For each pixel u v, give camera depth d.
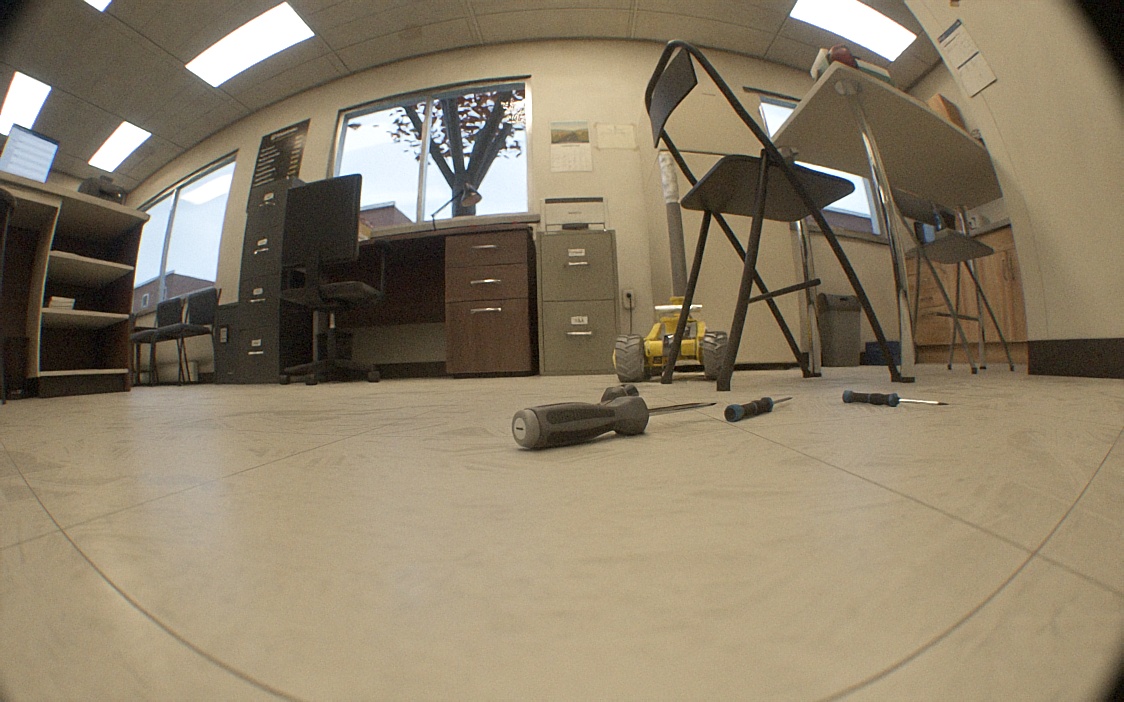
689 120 2.181
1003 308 1.482
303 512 0.151
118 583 0.054
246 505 0.149
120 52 0.857
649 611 0.087
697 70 2.867
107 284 1.490
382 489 0.193
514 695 0.060
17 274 0.528
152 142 2.574
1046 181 0.304
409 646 0.073
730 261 2.191
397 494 0.186
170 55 1.454
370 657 0.067
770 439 0.280
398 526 0.145
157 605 0.056
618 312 2.301
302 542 0.121
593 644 0.076
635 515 0.155
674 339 1.122
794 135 1.069
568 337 2.318
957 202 1.094
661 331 1.606
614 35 2.843
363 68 2.992
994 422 0.197
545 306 2.322
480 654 0.073
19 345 0.599
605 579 0.106
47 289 0.889
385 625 0.080
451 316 2.280
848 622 0.063
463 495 0.188
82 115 1.090
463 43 2.900
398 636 0.076
